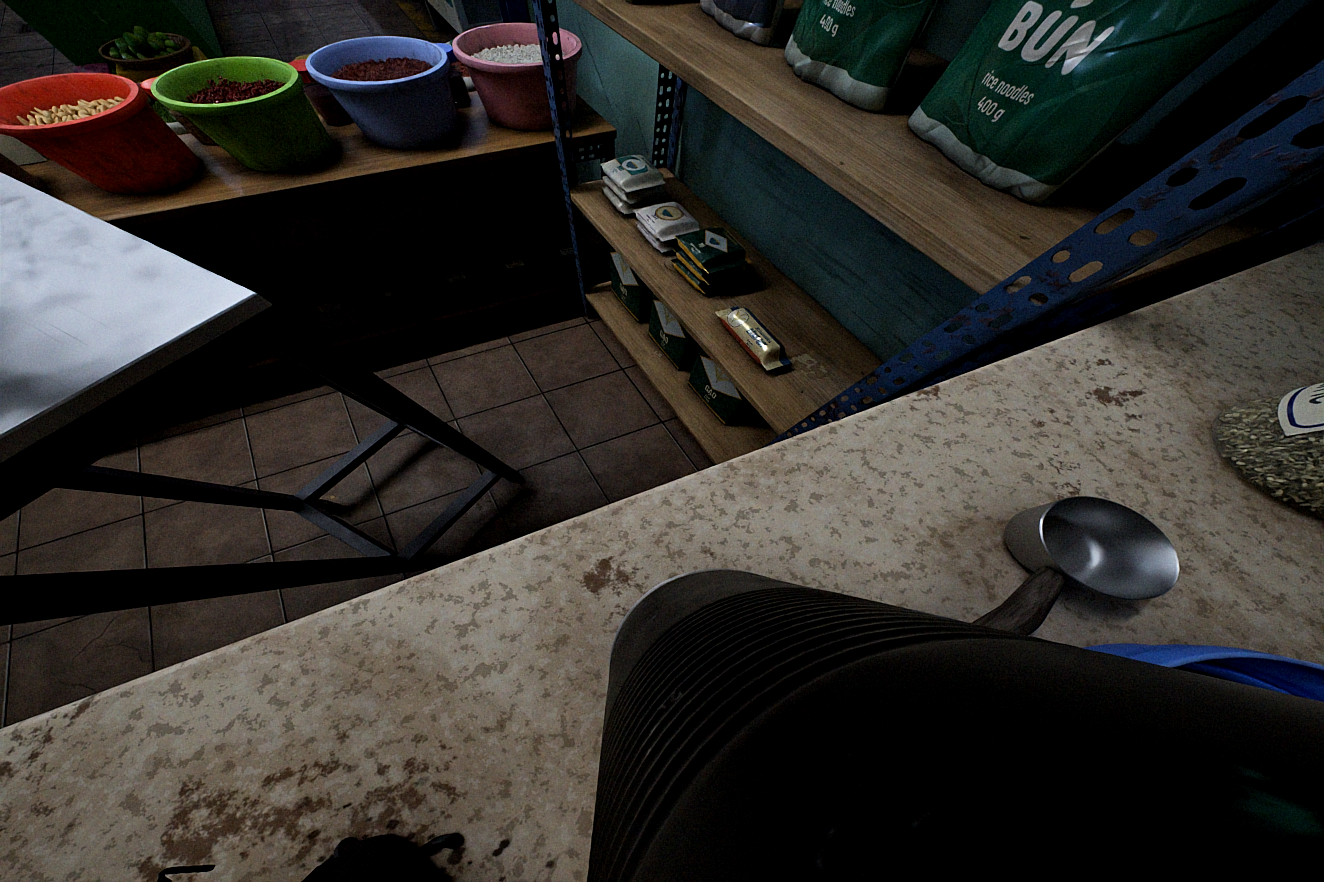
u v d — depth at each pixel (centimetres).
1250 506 18.1
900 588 16.0
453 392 117.2
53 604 31.4
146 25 169.9
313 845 12.1
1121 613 15.8
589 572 16.0
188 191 69.4
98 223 31.8
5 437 23.3
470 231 120.3
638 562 16.2
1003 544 17.0
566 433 111.9
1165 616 15.8
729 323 64.6
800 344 66.8
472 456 74.2
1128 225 19.1
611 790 5.4
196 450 106.6
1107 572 15.6
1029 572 16.5
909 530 17.2
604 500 103.0
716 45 39.6
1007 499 17.9
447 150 77.3
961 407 20.2
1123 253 19.7
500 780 12.9
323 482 89.2
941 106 29.6
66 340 26.4
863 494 17.9
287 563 55.1
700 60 37.9
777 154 63.1
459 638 14.8
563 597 15.6
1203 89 28.8
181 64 165.8
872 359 65.7
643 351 109.1
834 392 62.4
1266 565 16.8
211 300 28.3
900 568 16.4
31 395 24.4
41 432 24.4
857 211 56.5
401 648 14.6
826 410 46.8
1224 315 23.7
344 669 14.3
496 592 15.6
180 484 63.0
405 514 100.0
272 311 30.5
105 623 87.1
